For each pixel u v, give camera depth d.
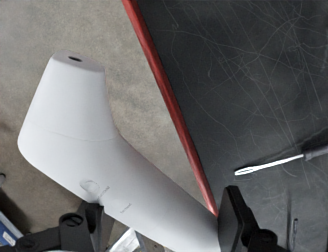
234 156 0.233
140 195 0.123
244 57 0.189
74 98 0.100
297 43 0.184
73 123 0.103
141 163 0.128
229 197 0.137
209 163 0.236
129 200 0.121
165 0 0.168
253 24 0.177
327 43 0.183
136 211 0.123
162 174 0.138
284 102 0.208
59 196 1.352
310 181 0.254
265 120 0.216
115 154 0.118
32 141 0.103
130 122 1.146
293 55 0.188
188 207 0.139
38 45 0.964
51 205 1.387
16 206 1.396
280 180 0.251
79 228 0.103
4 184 1.311
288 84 0.200
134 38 0.972
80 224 0.109
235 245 0.117
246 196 0.259
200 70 0.194
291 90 0.203
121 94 1.082
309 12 0.171
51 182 1.303
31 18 0.908
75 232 0.100
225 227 0.135
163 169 1.276
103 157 0.113
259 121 0.216
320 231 0.304
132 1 0.144
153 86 1.069
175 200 0.135
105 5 0.906
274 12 0.172
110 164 0.116
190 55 0.188
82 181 0.113
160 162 1.255
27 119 0.103
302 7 0.170
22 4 0.878
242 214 0.119
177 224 0.133
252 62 0.191
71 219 0.109
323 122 0.219
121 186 0.118
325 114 0.215
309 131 0.223
